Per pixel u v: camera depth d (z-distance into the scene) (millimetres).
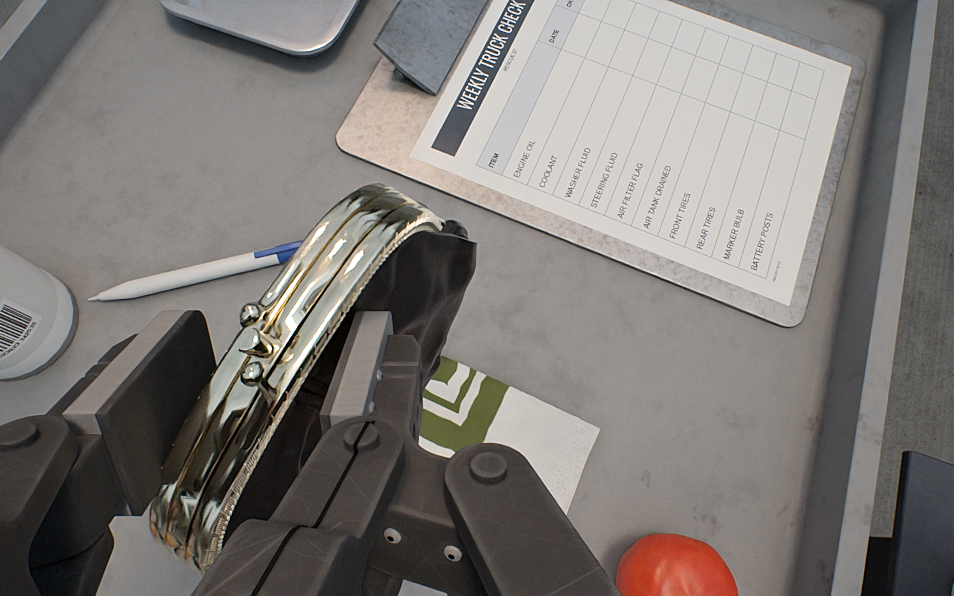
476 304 364
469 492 77
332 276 114
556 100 410
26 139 385
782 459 343
